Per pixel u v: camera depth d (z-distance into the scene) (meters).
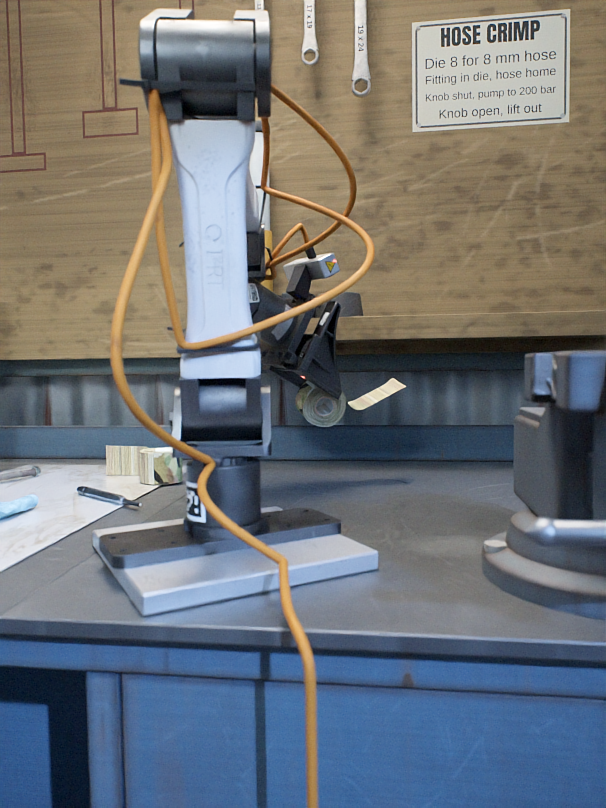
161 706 0.450
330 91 1.025
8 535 0.615
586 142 0.977
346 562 0.488
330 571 0.481
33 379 1.232
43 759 1.171
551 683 0.403
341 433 1.069
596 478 0.360
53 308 1.111
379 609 0.423
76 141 1.088
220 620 0.408
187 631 0.402
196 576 0.448
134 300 1.090
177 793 0.453
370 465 1.019
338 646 0.389
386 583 0.472
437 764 0.426
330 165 1.032
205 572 0.456
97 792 0.461
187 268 0.488
